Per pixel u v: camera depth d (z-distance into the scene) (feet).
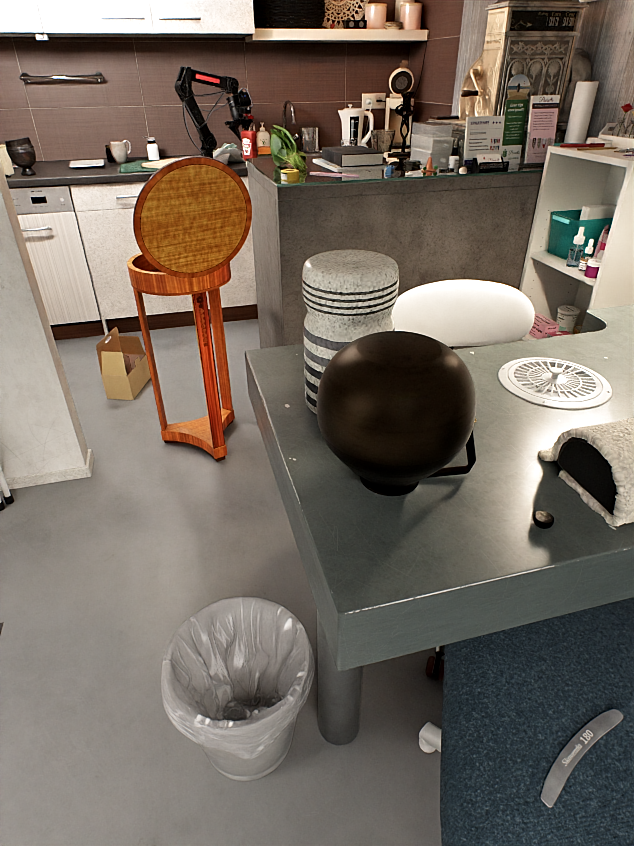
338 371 2.078
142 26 8.542
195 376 8.925
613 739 2.365
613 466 2.134
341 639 1.931
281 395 3.108
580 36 6.506
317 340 2.669
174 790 3.776
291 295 6.205
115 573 5.420
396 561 2.049
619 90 6.082
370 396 1.957
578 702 2.505
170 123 10.308
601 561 2.096
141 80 9.838
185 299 10.206
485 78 6.377
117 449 7.210
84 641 4.774
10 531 5.932
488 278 6.752
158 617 4.977
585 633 2.811
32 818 3.641
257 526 5.964
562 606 2.202
